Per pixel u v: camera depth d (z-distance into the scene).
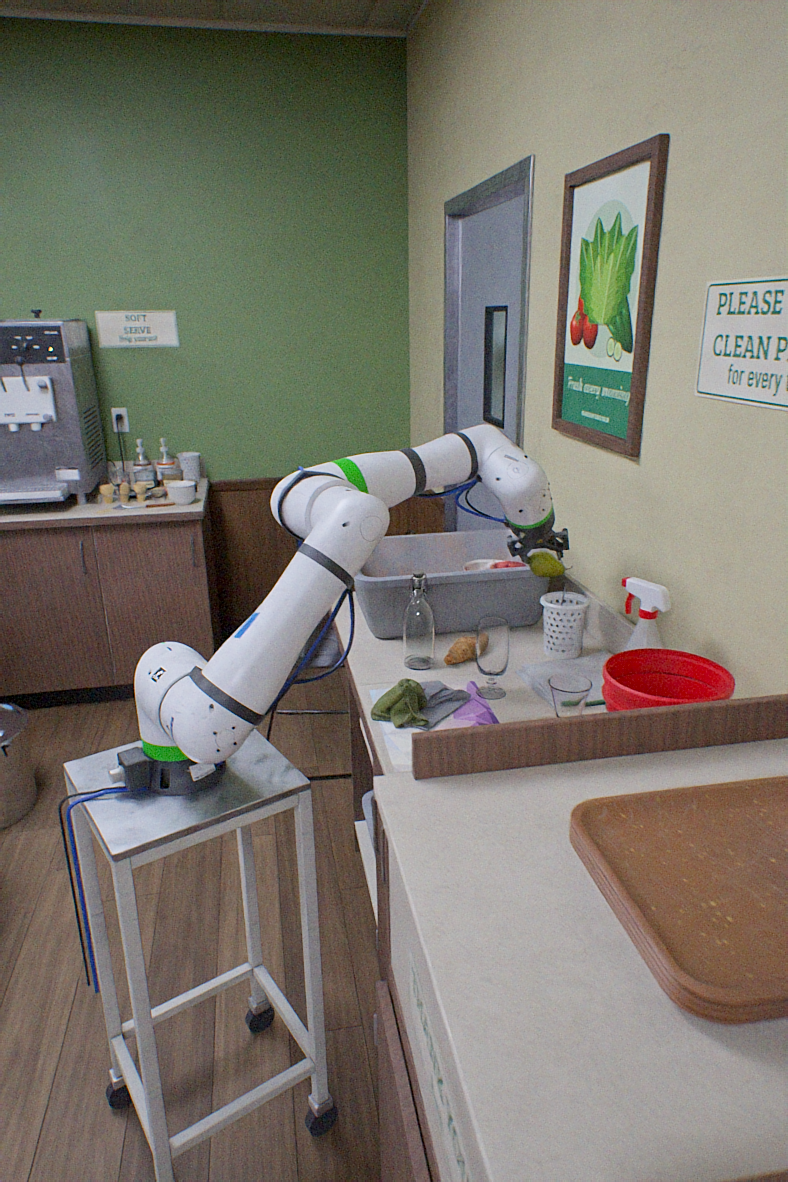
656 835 0.916
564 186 2.002
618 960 0.777
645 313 1.661
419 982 0.918
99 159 3.577
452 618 2.013
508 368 2.702
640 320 1.672
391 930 1.129
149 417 3.958
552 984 0.751
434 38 3.180
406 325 4.039
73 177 3.581
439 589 1.969
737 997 0.684
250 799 1.421
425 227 3.552
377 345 4.045
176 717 1.268
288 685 1.352
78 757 3.241
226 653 1.275
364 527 1.307
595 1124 0.625
